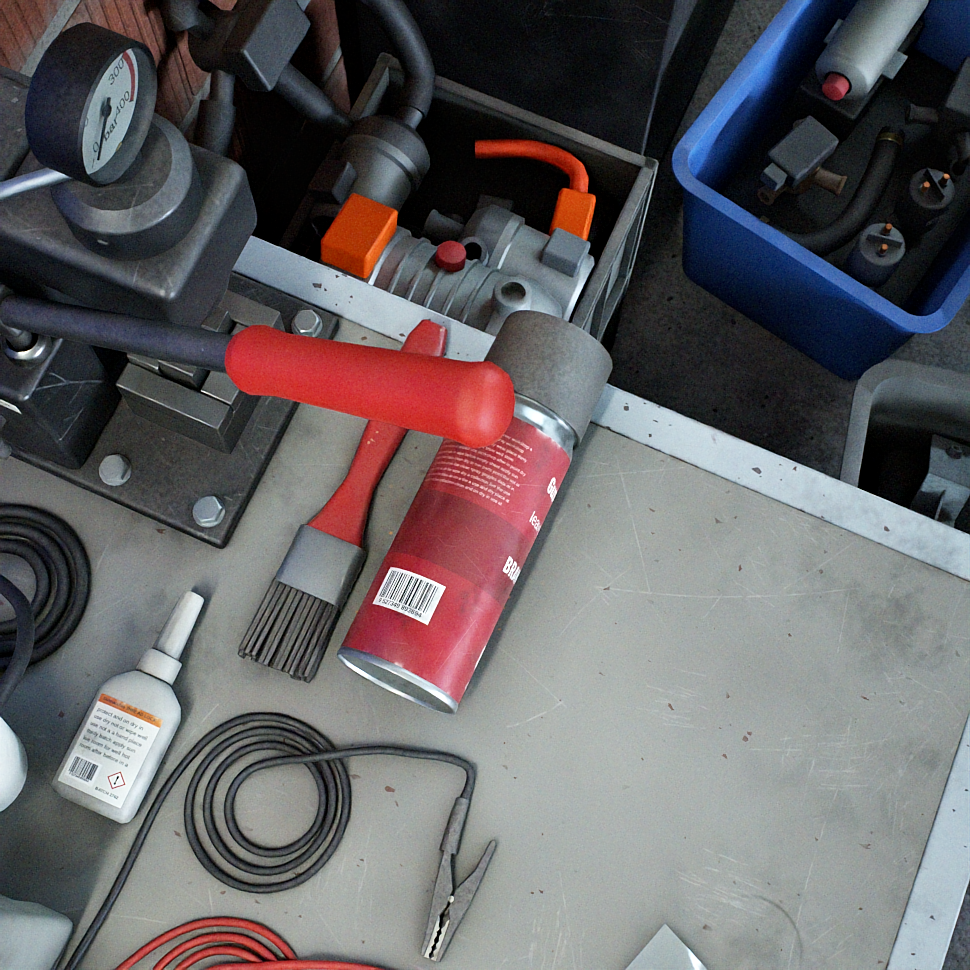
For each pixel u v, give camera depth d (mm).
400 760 702
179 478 734
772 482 753
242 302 724
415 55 1308
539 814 695
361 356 485
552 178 1383
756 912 683
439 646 659
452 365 466
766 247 1560
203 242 573
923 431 1573
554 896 683
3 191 546
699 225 1621
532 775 701
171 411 707
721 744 708
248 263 788
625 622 727
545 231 1359
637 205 1328
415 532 679
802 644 725
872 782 703
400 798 697
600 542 740
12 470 747
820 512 748
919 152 1688
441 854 688
